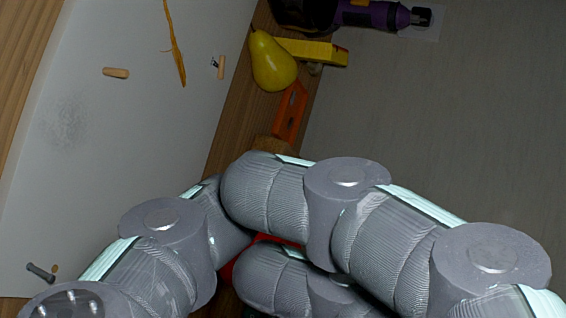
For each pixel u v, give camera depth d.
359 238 0.103
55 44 0.393
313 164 0.126
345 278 0.130
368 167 0.121
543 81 0.844
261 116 0.791
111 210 0.494
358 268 0.104
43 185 0.407
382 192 0.109
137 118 0.503
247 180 0.125
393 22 0.789
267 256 0.142
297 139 0.941
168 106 0.546
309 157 0.980
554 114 0.824
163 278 0.114
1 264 0.377
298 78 0.855
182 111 0.571
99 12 0.423
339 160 0.125
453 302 0.082
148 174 0.538
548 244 0.781
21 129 0.385
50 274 0.392
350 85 0.983
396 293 0.095
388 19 0.791
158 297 0.110
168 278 0.115
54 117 0.404
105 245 0.495
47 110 0.395
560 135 0.813
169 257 0.119
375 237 0.100
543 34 0.861
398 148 0.919
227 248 0.138
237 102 0.715
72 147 0.430
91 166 0.457
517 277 0.081
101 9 0.424
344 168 0.120
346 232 0.106
